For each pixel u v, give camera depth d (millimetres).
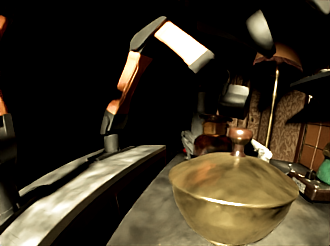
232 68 949
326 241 183
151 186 264
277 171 137
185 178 112
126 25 481
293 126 744
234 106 252
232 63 879
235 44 773
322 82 311
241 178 109
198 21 63
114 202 621
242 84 1047
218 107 263
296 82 408
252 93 1116
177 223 182
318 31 326
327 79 278
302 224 215
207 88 258
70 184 177
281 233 191
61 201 129
